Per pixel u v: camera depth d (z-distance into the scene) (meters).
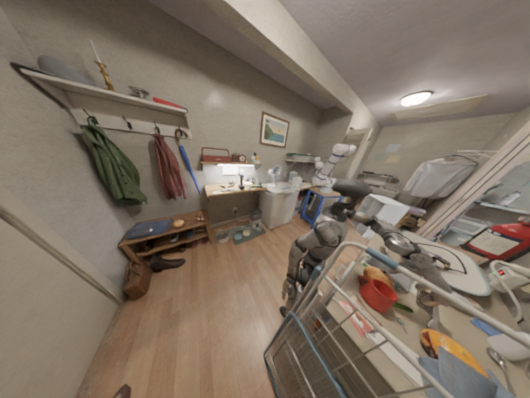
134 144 0.965
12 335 0.412
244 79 1.209
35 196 0.529
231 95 1.204
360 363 0.330
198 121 1.141
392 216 1.625
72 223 0.652
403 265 0.390
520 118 1.404
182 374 0.616
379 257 0.251
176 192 1.192
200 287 1.011
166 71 0.896
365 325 0.359
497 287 0.460
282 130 1.761
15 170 0.486
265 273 1.181
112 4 0.677
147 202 1.189
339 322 0.371
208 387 0.589
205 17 0.796
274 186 1.717
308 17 0.744
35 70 0.580
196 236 1.360
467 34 0.758
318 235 0.416
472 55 0.890
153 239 1.210
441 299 0.327
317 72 1.042
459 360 0.274
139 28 0.757
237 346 0.721
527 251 0.525
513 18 0.662
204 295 0.958
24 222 0.475
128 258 1.020
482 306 0.451
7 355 0.395
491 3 0.612
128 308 0.844
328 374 0.347
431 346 0.310
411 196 2.548
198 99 1.071
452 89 1.276
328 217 0.467
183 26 0.851
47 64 0.571
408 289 0.472
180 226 1.155
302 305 0.461
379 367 0.294
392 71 1.107
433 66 1.015
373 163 3.002
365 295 0.430
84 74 0.719
